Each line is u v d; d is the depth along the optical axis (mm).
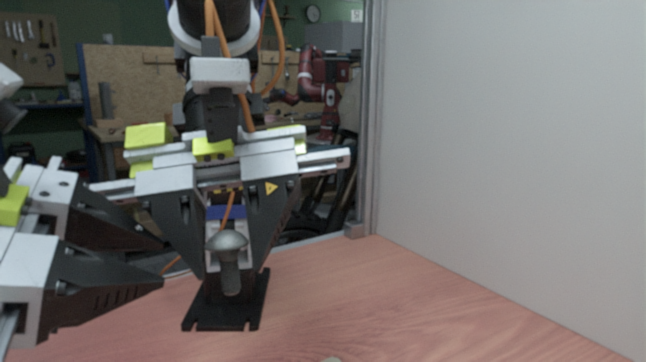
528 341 677
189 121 337
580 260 679
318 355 637
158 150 325
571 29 643
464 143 834
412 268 916
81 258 240
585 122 644
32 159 4861
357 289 827
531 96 709
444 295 810
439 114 876
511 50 727
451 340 677
